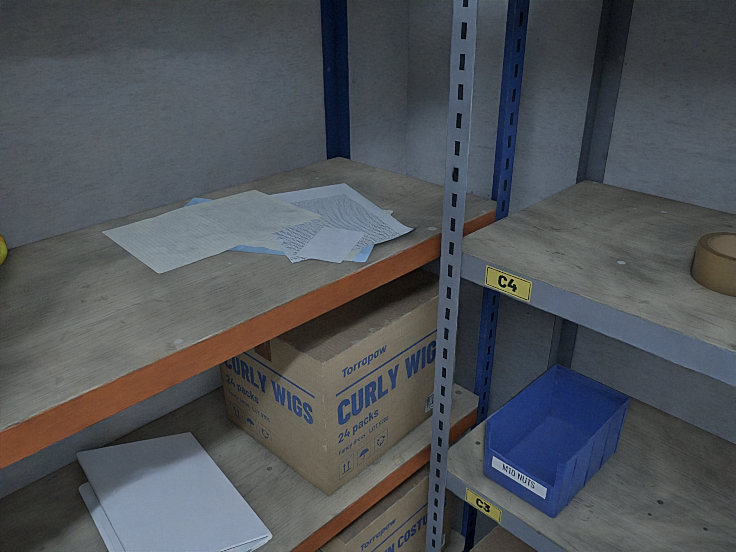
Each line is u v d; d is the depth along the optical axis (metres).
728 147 0.992
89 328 0.715
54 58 0.894
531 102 1.225
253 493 1.051
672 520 0.984
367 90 1.360
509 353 1.491
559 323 1.330
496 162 1.057
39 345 0.684
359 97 1.350
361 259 0.872
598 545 0.944
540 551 0.981
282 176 1.227
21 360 0.658
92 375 0.631
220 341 0.709
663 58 1.019
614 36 1.059
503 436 1.090
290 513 1.011
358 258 0.875
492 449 1.073
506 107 0.966
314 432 0.994
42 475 1.099
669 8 0.987
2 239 0.828
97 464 1.012
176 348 0.675
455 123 0.820
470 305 1.533
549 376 1.157
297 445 1.053
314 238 0.936
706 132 1.008
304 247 0.908
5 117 0.874
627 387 1.280
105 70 0.951
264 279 0.821
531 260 0.862
